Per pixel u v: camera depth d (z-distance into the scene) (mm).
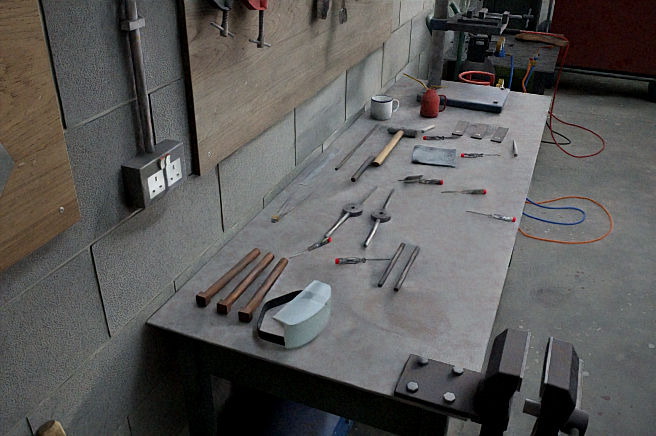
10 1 834
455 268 1506
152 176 1181
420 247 1589
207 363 1380
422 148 2137
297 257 1541
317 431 1652
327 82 2017
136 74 1121
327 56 1972
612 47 4923
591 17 4882
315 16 1820
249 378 1347
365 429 1880
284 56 1678
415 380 1152
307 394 1298
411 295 1407
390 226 1682
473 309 1364
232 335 1278
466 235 1644
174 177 1252
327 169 2001
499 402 1025
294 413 1702
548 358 1022
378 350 1243
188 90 1300
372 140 2223
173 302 1373
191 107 1318
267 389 1341
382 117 2394
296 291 1380
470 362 1214
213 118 1397
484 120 2421
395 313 1349
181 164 1266
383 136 2258
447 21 2448
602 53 4972
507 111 2519
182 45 1255
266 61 1585
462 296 1406
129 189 1173
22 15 858
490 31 2375
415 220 1713
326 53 1959
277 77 1663
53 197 984
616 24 4835
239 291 1382
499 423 1082
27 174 924
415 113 2481
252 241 1605
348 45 2135
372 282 1450
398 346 1254
